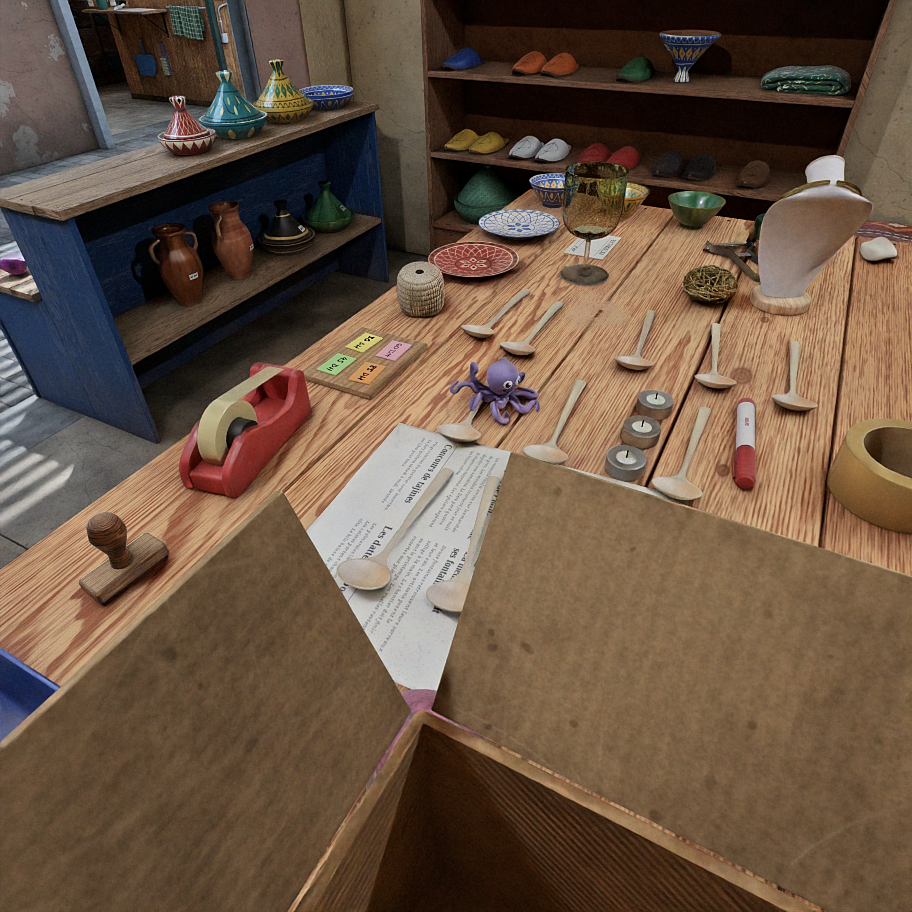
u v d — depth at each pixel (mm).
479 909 331
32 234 1678
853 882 195
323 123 2254
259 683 189
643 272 965
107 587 487
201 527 558
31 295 1827
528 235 1047
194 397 2226
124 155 1936
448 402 703
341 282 2954
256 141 2045
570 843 249
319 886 207
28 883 139
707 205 1113
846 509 563
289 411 644
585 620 230
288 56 2590
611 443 642
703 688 214
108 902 152
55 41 4494
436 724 249
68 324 1857
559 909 297
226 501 583
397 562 522
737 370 744
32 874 140
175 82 6190
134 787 158
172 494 592
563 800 231
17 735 138
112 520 476
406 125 2837
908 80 1964
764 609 209
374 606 488
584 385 713
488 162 2433
